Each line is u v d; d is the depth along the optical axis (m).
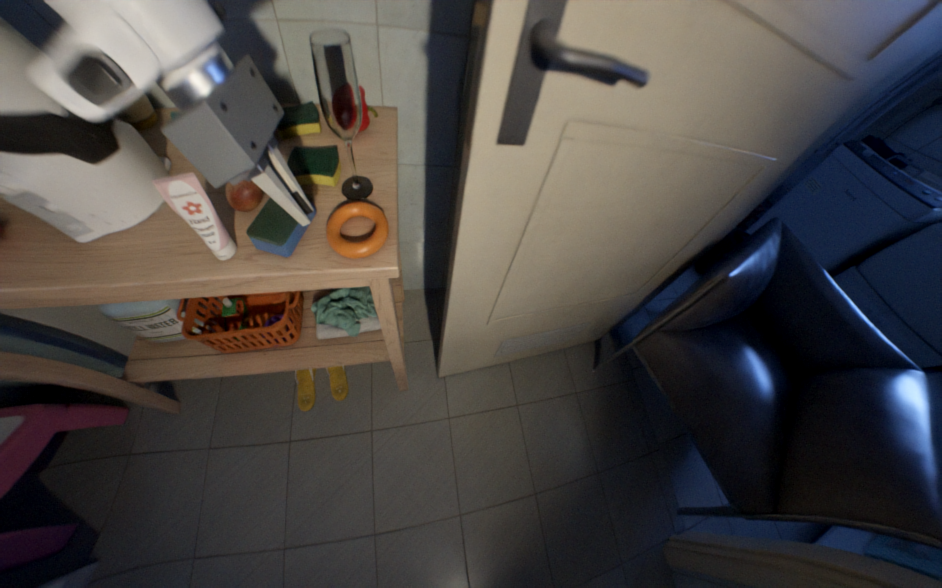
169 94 0.185
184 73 0.178
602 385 1.248
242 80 0.225
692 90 0.344
